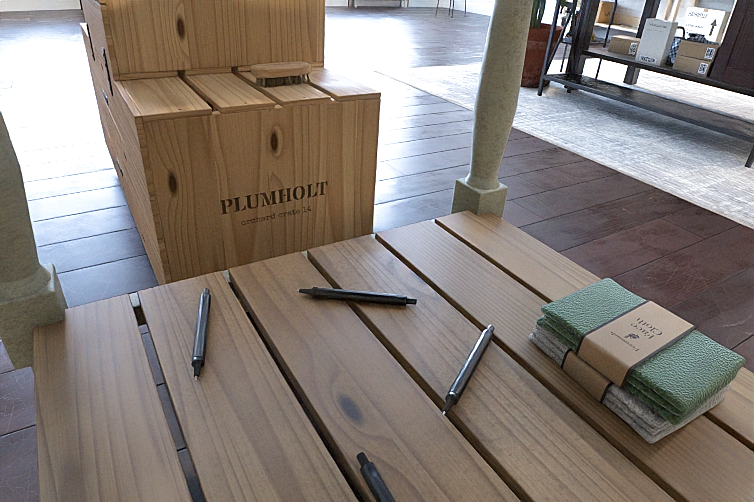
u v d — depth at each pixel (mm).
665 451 391
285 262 599
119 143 924
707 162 1718
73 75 2296
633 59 2310
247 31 816
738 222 1312
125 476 347
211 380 431
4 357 743
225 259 768
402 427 400
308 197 794
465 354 478
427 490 353
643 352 421
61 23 3719
